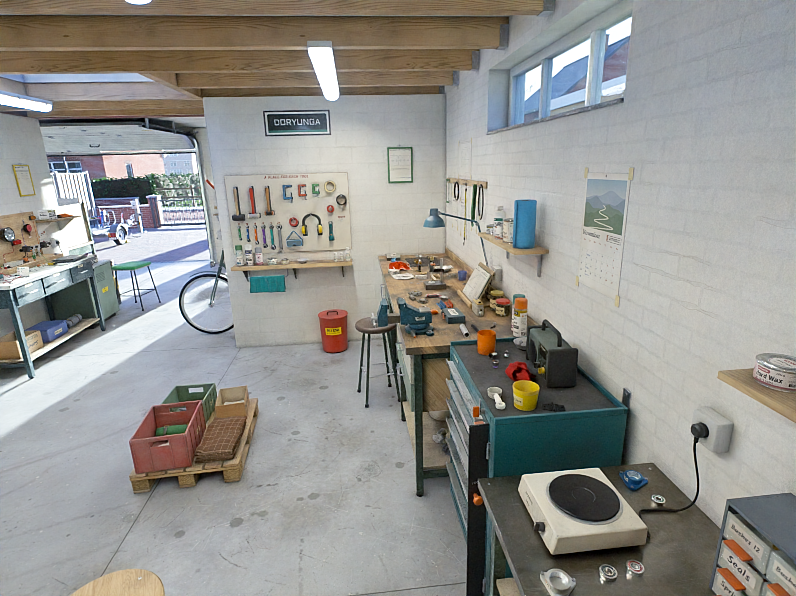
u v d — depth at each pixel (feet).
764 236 3.384
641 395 4.987
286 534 7.510
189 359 14.620
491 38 8.394
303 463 9.306
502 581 4.776
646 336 4.844
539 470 5.123
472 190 11.527
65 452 9.900
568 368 5.556
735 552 3.041
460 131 12.432
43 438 10.451
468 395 5.954
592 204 5.774
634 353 5.073
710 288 3.929
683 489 4.404
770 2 3.235
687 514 4.122
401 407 10.624
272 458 9.495
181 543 7.388
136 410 11.569
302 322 15.465
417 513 7.884
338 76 11.954
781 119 3.201
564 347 5.608
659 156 4.485
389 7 6.311
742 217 3.567
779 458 3.361
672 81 4.250
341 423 10.721
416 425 7.872
